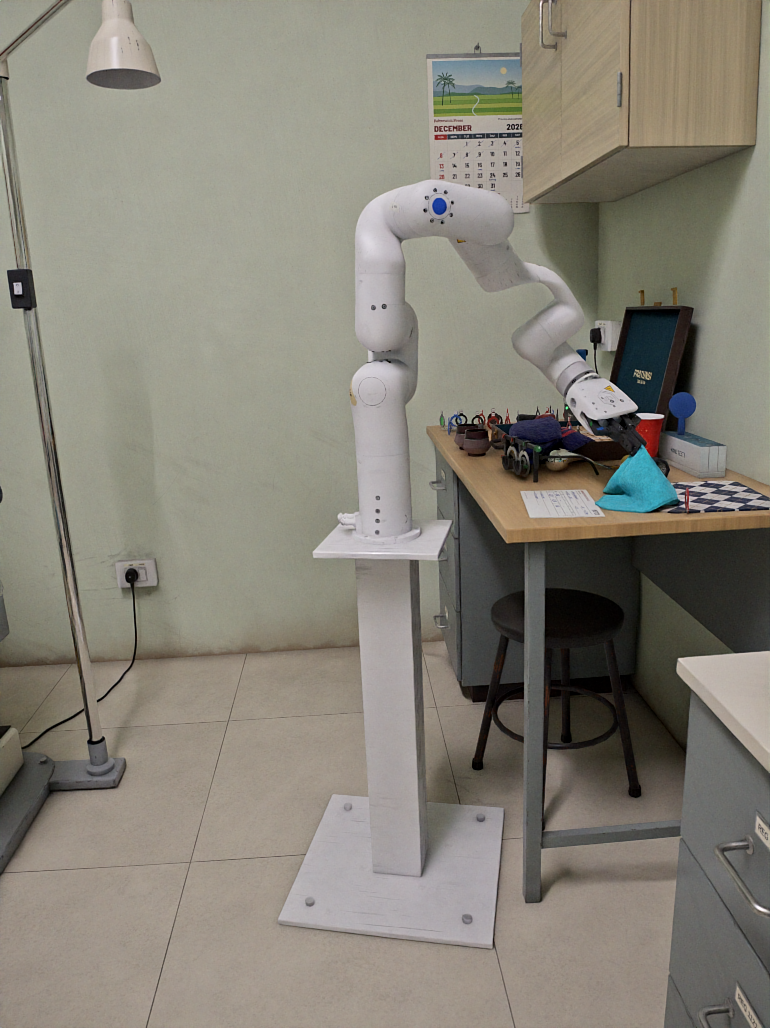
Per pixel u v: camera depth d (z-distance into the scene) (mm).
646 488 1337
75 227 2282
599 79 1513
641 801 1764
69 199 2262
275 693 2362
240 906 1499
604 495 1435
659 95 1416
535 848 1441
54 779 1894
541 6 1756
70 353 2373
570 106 1709
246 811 1796
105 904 1515
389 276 1265
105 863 1634
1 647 2598
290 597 2613
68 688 2447
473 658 2205
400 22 2195
